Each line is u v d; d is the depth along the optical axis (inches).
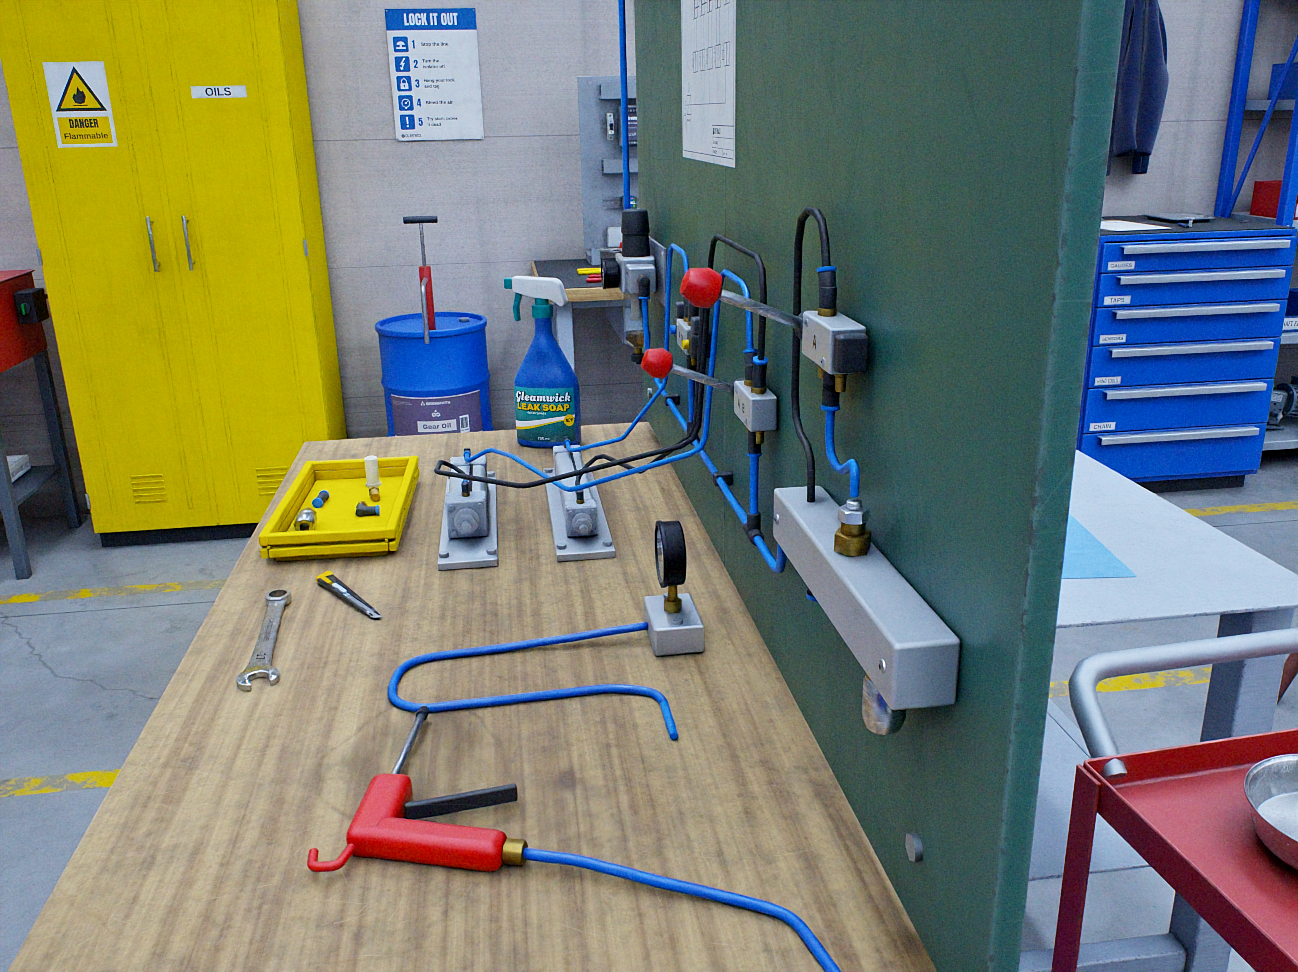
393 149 149.55
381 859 31.07
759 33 36.23
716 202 44.98
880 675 23.55
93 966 27.35
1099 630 117.88
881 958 27.09
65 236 132.48
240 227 135.00
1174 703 103.28
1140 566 55.53
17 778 95.12
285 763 35.80
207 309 137.46
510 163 152.31
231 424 142.49
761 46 36.08
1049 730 74.86
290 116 132.31
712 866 30.51
